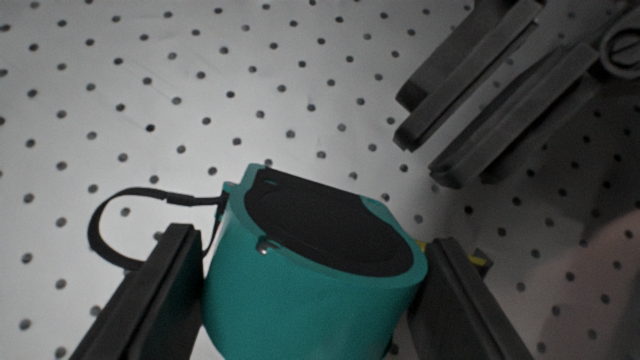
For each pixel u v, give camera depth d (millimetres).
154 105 230
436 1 279
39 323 187
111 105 228
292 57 251
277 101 240
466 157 77
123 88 232
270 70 246
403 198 228
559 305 217
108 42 241
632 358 213
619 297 222
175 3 255
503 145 76
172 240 78
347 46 259
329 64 253
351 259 74
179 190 216
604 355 211
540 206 235
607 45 77
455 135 245
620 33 76
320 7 267
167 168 219
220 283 76
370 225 99
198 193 216
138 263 123
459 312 72
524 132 83
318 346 68
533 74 76
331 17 265
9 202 204
